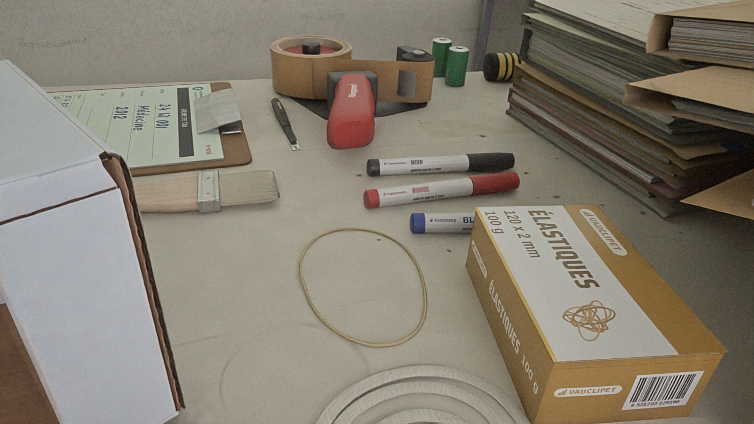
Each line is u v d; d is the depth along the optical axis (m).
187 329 0.300
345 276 0.346
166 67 1.491
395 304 0.326
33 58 1.395
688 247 0.394
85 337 0.196
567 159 0.514
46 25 1.362
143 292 0.206
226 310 0.314
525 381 0.260
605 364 0.234
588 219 0.330
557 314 0.255
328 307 0.320
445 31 1.642
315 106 0.599
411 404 0.263
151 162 0.459
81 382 0.203
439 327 0.310
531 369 0.253
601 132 0.481
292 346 0.292
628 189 0.457
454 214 0.389
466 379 0.275
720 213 0.439
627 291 0.272
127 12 1.393
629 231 0.409
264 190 0.414
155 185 0.415
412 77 0.586
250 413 0.255
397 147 0.520
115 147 0.481
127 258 0.195
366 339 0.299
